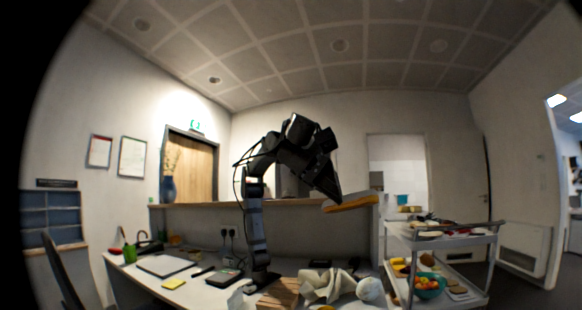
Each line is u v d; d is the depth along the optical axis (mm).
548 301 676
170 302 375
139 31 616
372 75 2007
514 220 1445
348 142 2446
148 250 729
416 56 1536
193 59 1287
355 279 558
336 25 1198
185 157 1915
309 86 2265
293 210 916
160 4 501
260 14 977
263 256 566
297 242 913
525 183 1260
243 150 2737
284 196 886
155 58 1025
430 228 587
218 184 2523
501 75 1264
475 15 754
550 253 867
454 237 699
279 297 457
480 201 1940
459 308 613
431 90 2192
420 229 613
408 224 1100
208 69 1529
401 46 1417
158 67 1161
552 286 781
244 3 821
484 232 700
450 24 963
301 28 1216
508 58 1045
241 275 635
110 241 844
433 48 1364
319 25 1193
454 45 1216
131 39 637
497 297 1066
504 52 1021
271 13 989
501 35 829
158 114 1346
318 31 1271
